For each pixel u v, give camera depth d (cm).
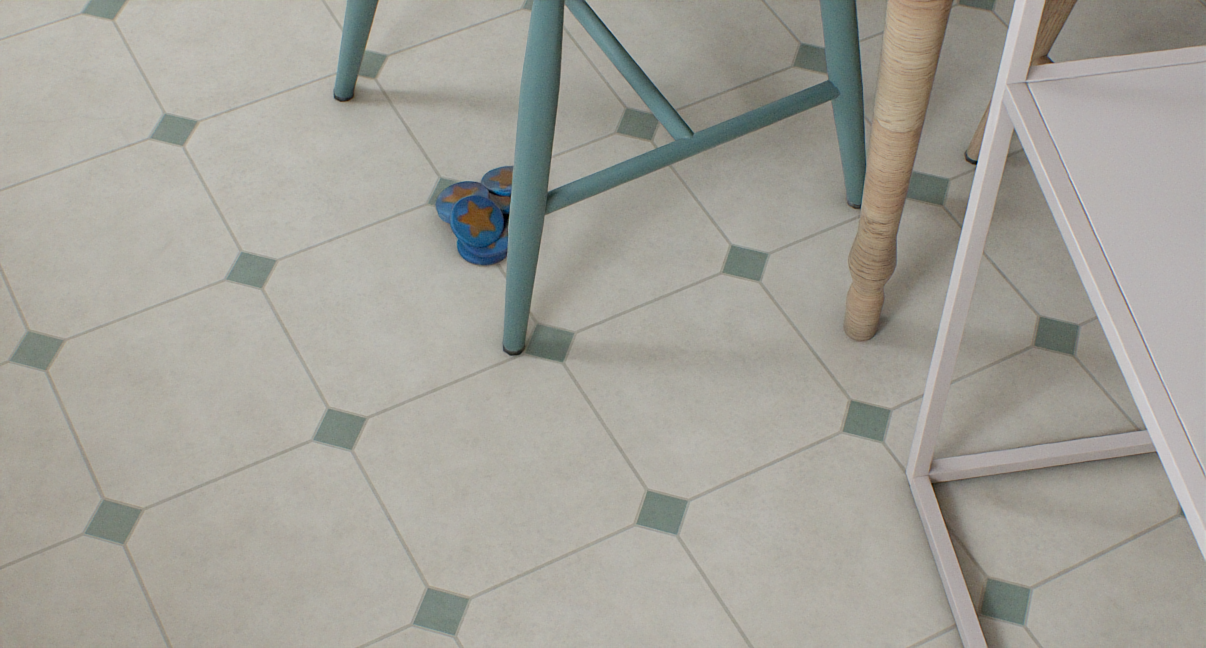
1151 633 173.3
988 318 196.4
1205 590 176.2
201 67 218.6
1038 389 190.7
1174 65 144.7
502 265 200.3
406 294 197.7
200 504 181.1
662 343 193.9
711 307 197.0
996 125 146.3
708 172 209.0
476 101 215.6
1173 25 224.7
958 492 182.8
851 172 201.9
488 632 172.7
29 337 193.6
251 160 209.5
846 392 190.2
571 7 201.1
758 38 222.6
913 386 190.8
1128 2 227.2
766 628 173.3
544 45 170.6
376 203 205.6
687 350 193.4
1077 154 138.5
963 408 189.1
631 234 203.2
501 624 173.3
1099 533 180.0
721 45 221.8
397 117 213.9
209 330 194.4
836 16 186.5
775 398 189.7
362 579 176.1
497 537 179.1
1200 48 145.6
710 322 195.7
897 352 193.5
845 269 200.4
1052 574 177.2
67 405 188.3
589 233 203.2
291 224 203.6
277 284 198.3
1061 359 193.1
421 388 190.0
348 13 205.2
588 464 184.4
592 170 209.0
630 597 175.2
